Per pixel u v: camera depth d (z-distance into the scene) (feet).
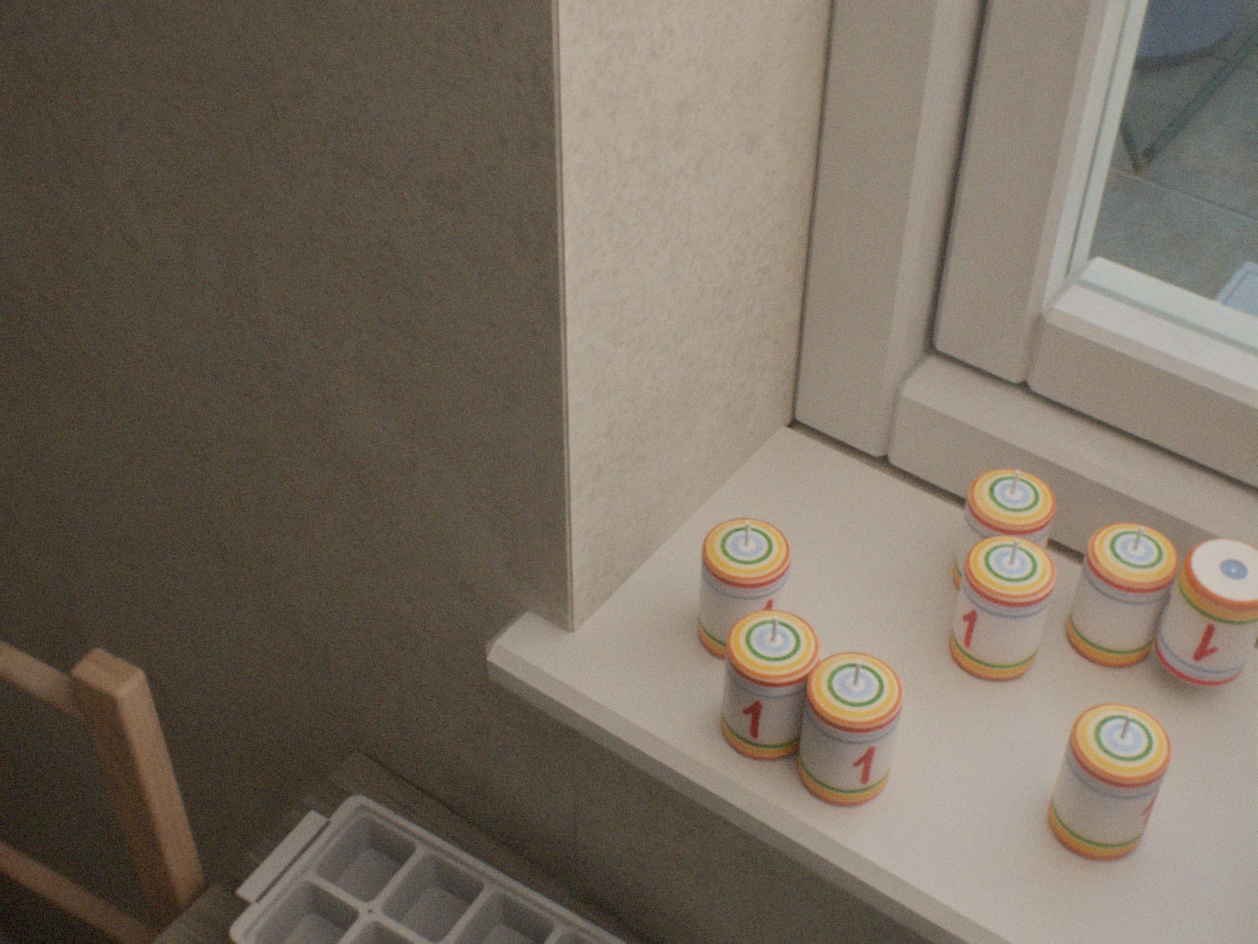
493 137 2.101
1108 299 2.667
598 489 2.505
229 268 2.639
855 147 2.574
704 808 2.700
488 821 3.192
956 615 2.567
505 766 3.025
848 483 2.888
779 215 2.621
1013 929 2.276
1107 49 2.393
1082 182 2.563
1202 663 2.473
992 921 2.284
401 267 2.368
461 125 2.124
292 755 3.573
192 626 3.505
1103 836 2.312
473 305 2.319
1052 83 2.410
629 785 2.801
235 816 3.980
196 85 2.416
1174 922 2.285
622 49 2.061
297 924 3.042
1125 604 2.502
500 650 2.625
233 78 2.354
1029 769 2.464
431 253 2.309
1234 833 2.387
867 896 2.369
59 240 2.915
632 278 2.321
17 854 3.532
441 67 2.086
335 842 3.069
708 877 2.816
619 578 2.698
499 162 2.121
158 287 2.803
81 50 2.542
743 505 2.848
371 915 2.961
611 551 2.632
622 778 2.801
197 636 3.519
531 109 2.033
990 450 2.758
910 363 2.834
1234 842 2.377
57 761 4.551
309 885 3.013
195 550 3.290
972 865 2.347
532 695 2.612
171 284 2.772
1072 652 2.623
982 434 2.749
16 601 4.045
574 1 1.937
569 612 2.614
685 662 2.604
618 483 2.552
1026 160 2.509
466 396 2.451
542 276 2.196
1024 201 2.552
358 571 2.943
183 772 4.022
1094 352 2.632
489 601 2.736
